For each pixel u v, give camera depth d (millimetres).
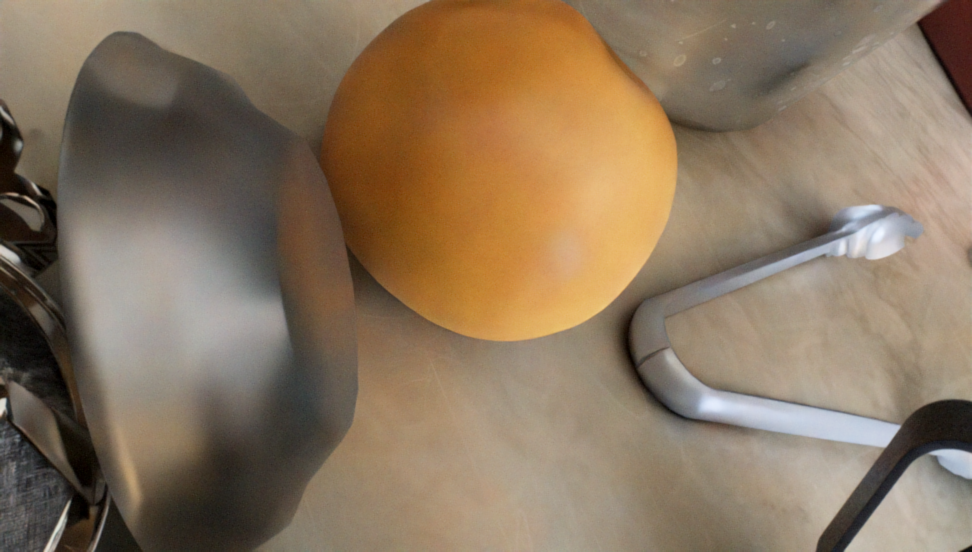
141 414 194
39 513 186
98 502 198
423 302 288
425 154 273
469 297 282
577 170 273
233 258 202
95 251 192
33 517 185
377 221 281
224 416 202
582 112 275
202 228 201
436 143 272
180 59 220
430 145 273
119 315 192
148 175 198
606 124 277
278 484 218
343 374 235
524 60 275
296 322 211
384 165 277
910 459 272
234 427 204
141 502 199
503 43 276
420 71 278
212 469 202
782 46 423
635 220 284
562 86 275
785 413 377
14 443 178
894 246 496
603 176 276
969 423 272
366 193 281
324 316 228
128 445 195
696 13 411
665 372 355
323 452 224
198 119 209
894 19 429
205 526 208
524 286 279
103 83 206
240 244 203
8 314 199
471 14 282
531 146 271
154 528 203
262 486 213
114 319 192
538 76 274
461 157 271
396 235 280
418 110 275
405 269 283
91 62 207
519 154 271
